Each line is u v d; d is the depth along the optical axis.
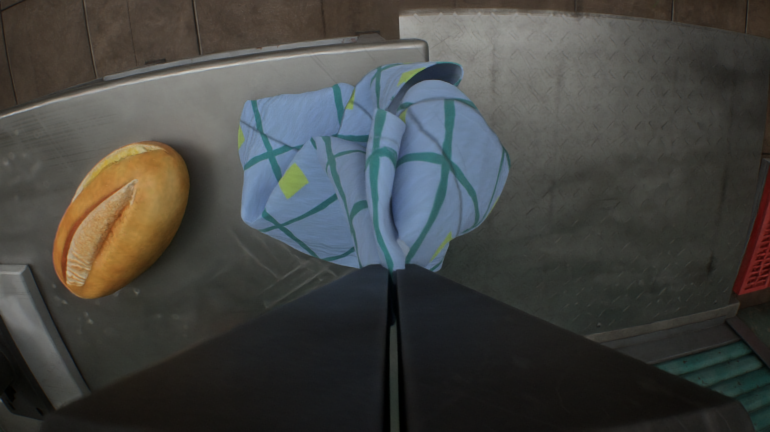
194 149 0.248
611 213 1.119
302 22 0.881
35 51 0.806
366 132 0.247
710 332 1.306
